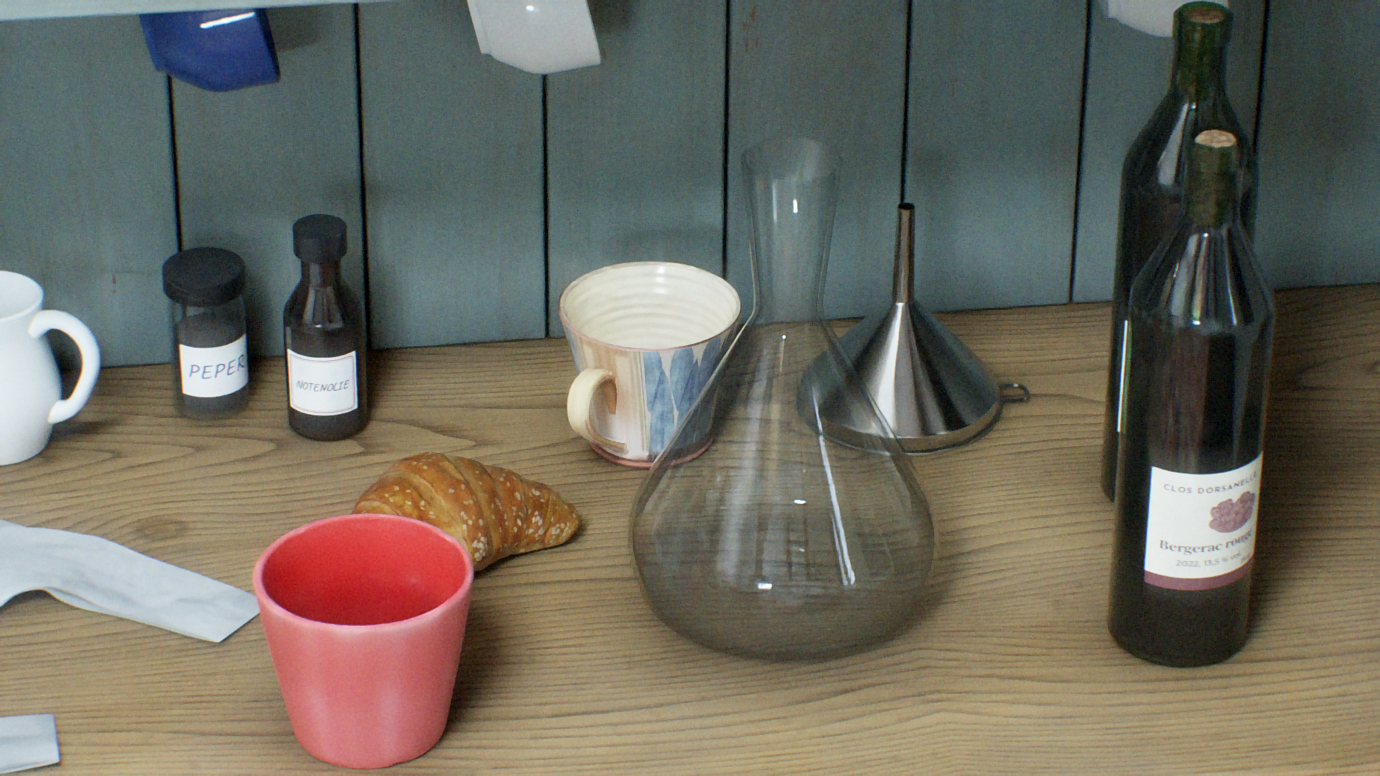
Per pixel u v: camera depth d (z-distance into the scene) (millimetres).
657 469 2304
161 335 2390
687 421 2290
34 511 2260
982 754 2067
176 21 2191
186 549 2227
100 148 2323
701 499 2276
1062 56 2387
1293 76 2417
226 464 2304
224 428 2339
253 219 2360
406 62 2325
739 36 2348
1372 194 2466
